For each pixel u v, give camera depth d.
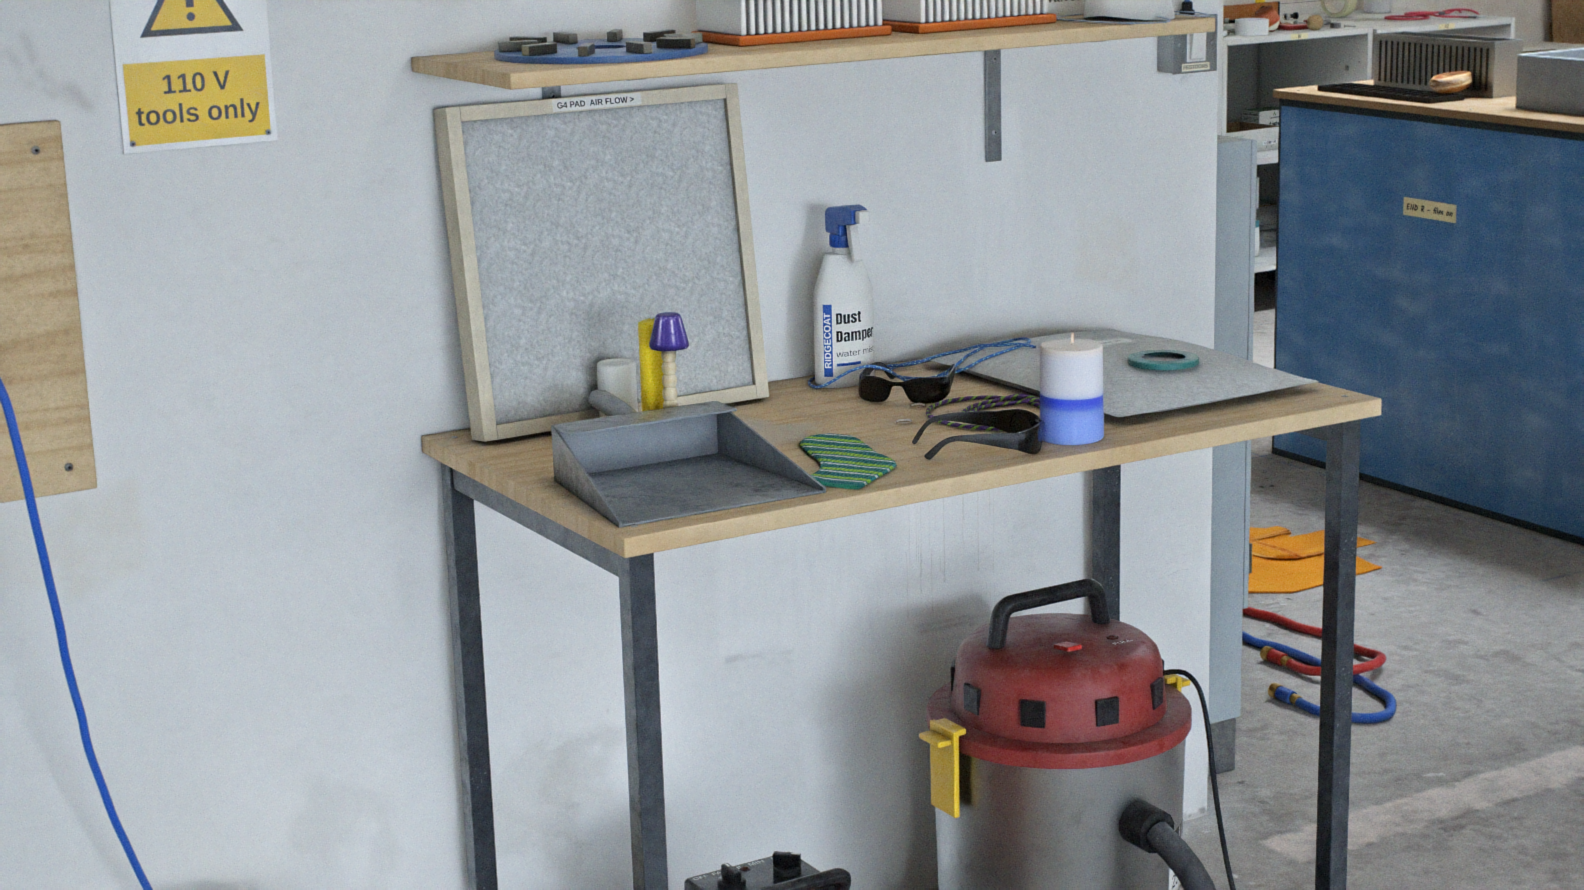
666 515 2.610
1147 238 3.530
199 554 2.892
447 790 3.125
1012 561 3.521
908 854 3.531
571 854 3.239
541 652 3.155
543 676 3.163
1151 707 3.093
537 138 2.958
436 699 3.091
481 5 2.936
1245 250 3.787
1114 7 3.110
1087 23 3.109
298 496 2.941
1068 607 3.592
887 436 2.933
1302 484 5.695
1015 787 3.049
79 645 2.840
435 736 3.101
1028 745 3.042
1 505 2.761
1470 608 4.774
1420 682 4.375
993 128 3.344
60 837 2.874
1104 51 3.424
